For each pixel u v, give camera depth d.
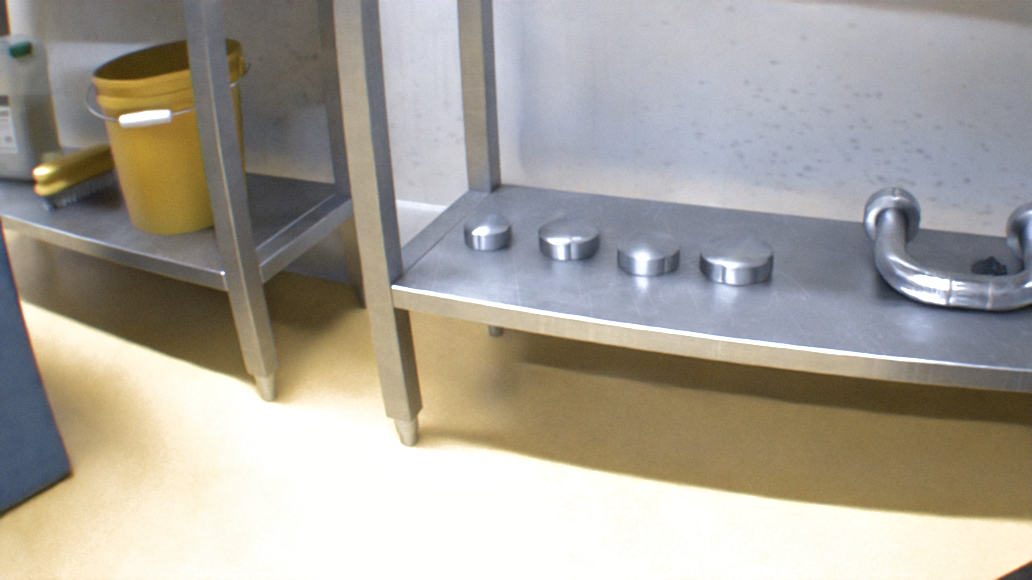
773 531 1.011
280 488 1.062
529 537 1.007
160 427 1.156
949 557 0.937
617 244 1.118
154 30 1.590
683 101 1.330
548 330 1.015
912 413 1.222
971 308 0.983
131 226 1.306
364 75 0.968
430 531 1.009
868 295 1.032
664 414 1.248
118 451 1.087
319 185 1.475
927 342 0.928
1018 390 0.873
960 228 1.271
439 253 1.147
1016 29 1.146
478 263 1.121
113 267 1.635
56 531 0.901
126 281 1.581
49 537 0.886
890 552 0.958
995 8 1.146
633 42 1.320
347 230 1.462
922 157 1.252
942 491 1.054
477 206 1.294
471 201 1.307
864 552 0.963
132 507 0.980
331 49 1.347
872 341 0.936
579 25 1.335
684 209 1.276
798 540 0.993
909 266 1.009
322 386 1.294
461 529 1.016
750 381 1.321
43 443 0.960
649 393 1.297
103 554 0.884
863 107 1.253
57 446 0.982
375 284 1.068
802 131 1.293
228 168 1.106
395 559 0.958
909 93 1.226
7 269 0.891
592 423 1.229
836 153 1.289
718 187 1.362
